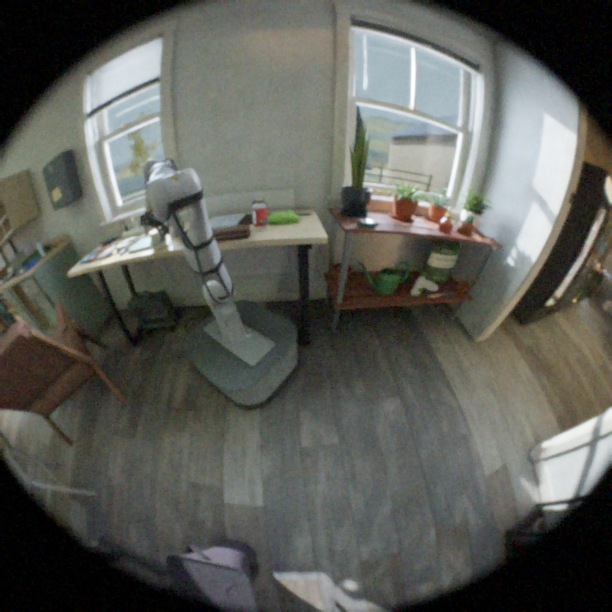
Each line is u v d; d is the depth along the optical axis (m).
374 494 0.530
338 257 1.288
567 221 0.610
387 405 0.886
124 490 0.369
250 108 0.590
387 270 1.150
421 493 0.492
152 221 0.563
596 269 0.773
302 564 0.247
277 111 0.621
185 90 0.430
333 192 0.958
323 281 1.424
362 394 0.945
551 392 0.688
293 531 0.397
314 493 0.554
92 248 0.927
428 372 1.019
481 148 0.683
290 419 0.843
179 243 0.687
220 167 0.800
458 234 0.830
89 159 0.491
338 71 0.450
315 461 0.678
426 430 0.750
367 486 0.567
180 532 0.292
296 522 0.436
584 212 0.417
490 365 0.997
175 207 0.290
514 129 0.421
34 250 0.692
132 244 0.740
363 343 1.207
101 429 0.592
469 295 1.155
